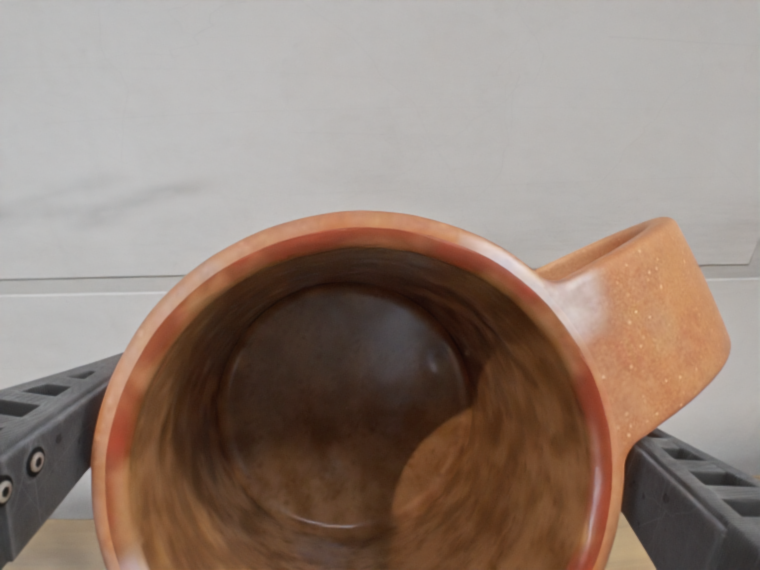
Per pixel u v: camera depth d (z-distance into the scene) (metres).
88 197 0.212
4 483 0.057
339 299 0.158
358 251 0.083
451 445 0.158
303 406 0.155
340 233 0.076
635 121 0.215
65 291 0.234
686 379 0.082
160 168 0.209
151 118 0.198
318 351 0.157
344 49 0.192
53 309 0.238
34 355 0.251
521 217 0.234
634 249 0.083
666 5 0.191
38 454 0.064
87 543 0.271
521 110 0.209
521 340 0.093
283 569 0.121
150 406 0.081
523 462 0.108
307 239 0.076
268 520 0.143
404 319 0.159
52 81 0.187
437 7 0.187
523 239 0.240
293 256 0.078
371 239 0.077
